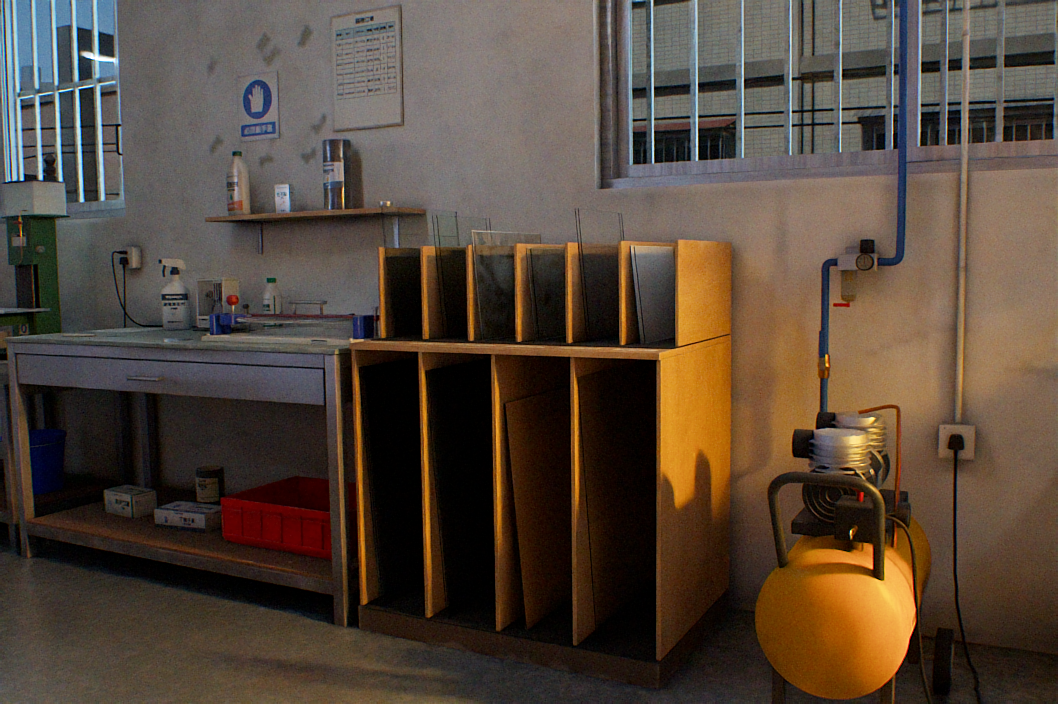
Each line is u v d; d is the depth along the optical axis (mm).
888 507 2145
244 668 2453
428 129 3185
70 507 3742
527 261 2574
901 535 2123
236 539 3087
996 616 2502
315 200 3432
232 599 2973
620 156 2976
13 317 3760
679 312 2343
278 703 2252
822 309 2577
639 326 2446
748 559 2808
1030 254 2389
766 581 1940
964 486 2513
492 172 3087
